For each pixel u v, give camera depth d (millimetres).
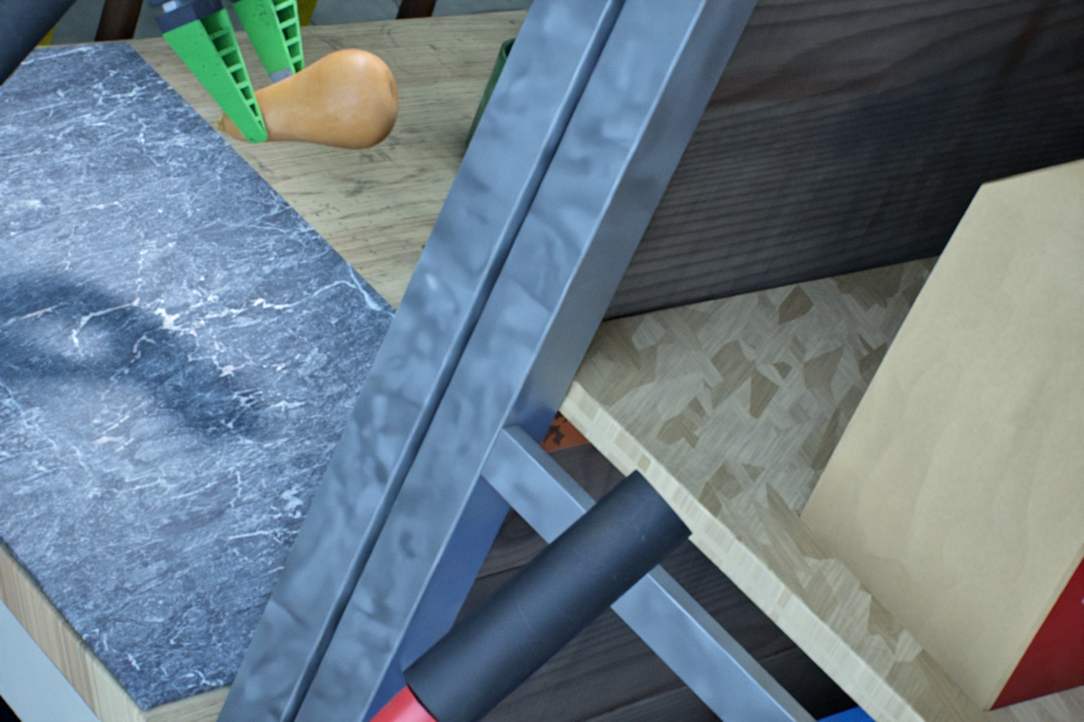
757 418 1422
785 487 1379
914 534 1306
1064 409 1238
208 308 1954
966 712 1282
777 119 1441
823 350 1507
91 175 2036
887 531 1319
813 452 1417
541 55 1302
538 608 1075
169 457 1798
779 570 1318
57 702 1719
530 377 1350
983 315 1267
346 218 2134
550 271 1325
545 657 1085
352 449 1431
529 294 1337
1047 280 1241
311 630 1474
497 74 2253
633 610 1320
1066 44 1603
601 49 1289
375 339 2005
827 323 1533
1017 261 1250
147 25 3866
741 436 1402
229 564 1734
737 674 1281
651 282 1464
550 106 1303
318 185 2158
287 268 2036
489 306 1356
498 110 1326
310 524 1462
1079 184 1229
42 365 1826
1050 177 1234
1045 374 1247
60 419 1787
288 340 1961
